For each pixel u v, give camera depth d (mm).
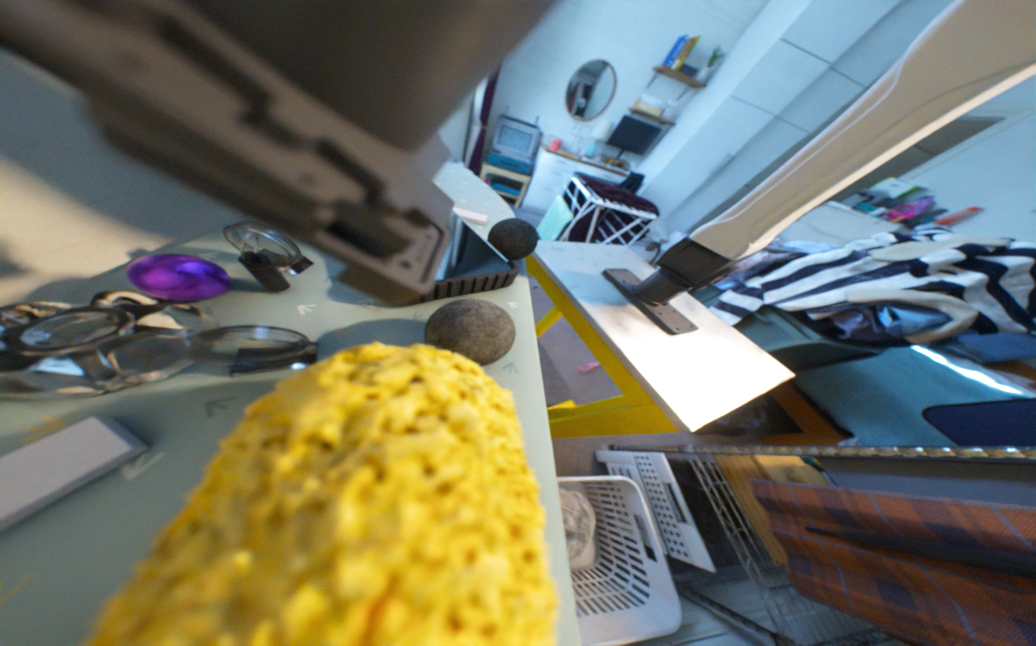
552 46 1954
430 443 55
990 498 327
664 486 672
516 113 2351
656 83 2148
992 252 634
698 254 289
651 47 1955
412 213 58
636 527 641
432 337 147
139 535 93
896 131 151
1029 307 629
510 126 2402
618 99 2249
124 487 101
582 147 2613
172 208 216
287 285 190
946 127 2659
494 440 73
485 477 61
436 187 120
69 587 82
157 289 142
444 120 60
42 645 74
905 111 145
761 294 921
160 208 208
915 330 660
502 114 2322
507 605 50
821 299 762
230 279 172
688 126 2189
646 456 729
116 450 102
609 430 333
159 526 96
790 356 943
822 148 176
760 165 2317
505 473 71
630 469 762
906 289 661
